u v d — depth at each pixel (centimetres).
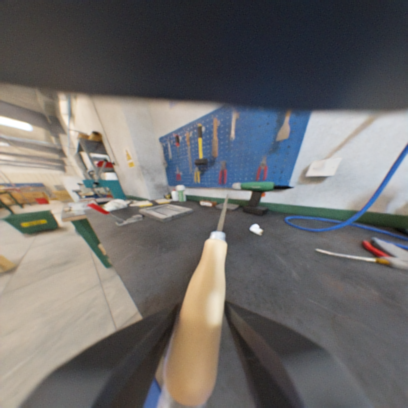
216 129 62.4
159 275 21.7
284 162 52.5
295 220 48.9
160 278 21.0
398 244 28.5
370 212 42.1
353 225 41.8
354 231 37.8
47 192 658.1
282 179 55.6
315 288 18.5
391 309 15.3
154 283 20.0
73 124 348.1
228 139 63.9
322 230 35.5
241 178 68.3
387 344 12.1
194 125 73.7
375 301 16.4
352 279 20.0
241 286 19.1
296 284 19.2
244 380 10.1
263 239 33.9
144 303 16.7
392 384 9.8
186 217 55.9
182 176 101.4
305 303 16.3
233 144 63.3
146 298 17.4
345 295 17.3
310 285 19.0
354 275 20.8
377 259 23.2
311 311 15.3
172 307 7.8
